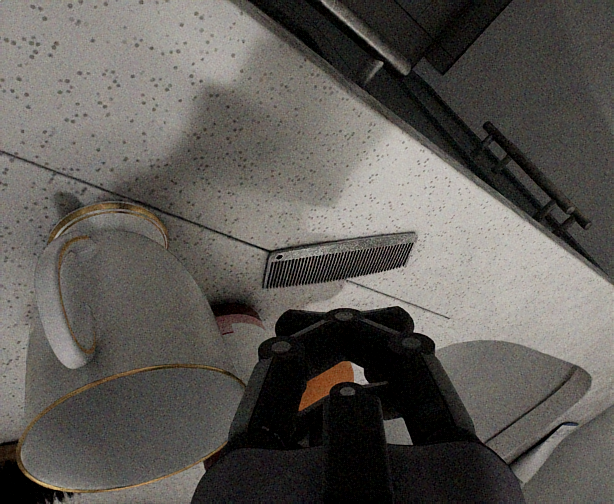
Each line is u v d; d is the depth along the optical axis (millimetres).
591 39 1051
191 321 208
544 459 832
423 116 733
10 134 215
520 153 667
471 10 1264
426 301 420
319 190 296
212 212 280
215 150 254
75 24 196
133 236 240
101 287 205
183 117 237
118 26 202
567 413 777
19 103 208
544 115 1076
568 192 1001
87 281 209
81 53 203
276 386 184
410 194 326
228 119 245
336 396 137
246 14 217
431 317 440
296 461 144
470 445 147
